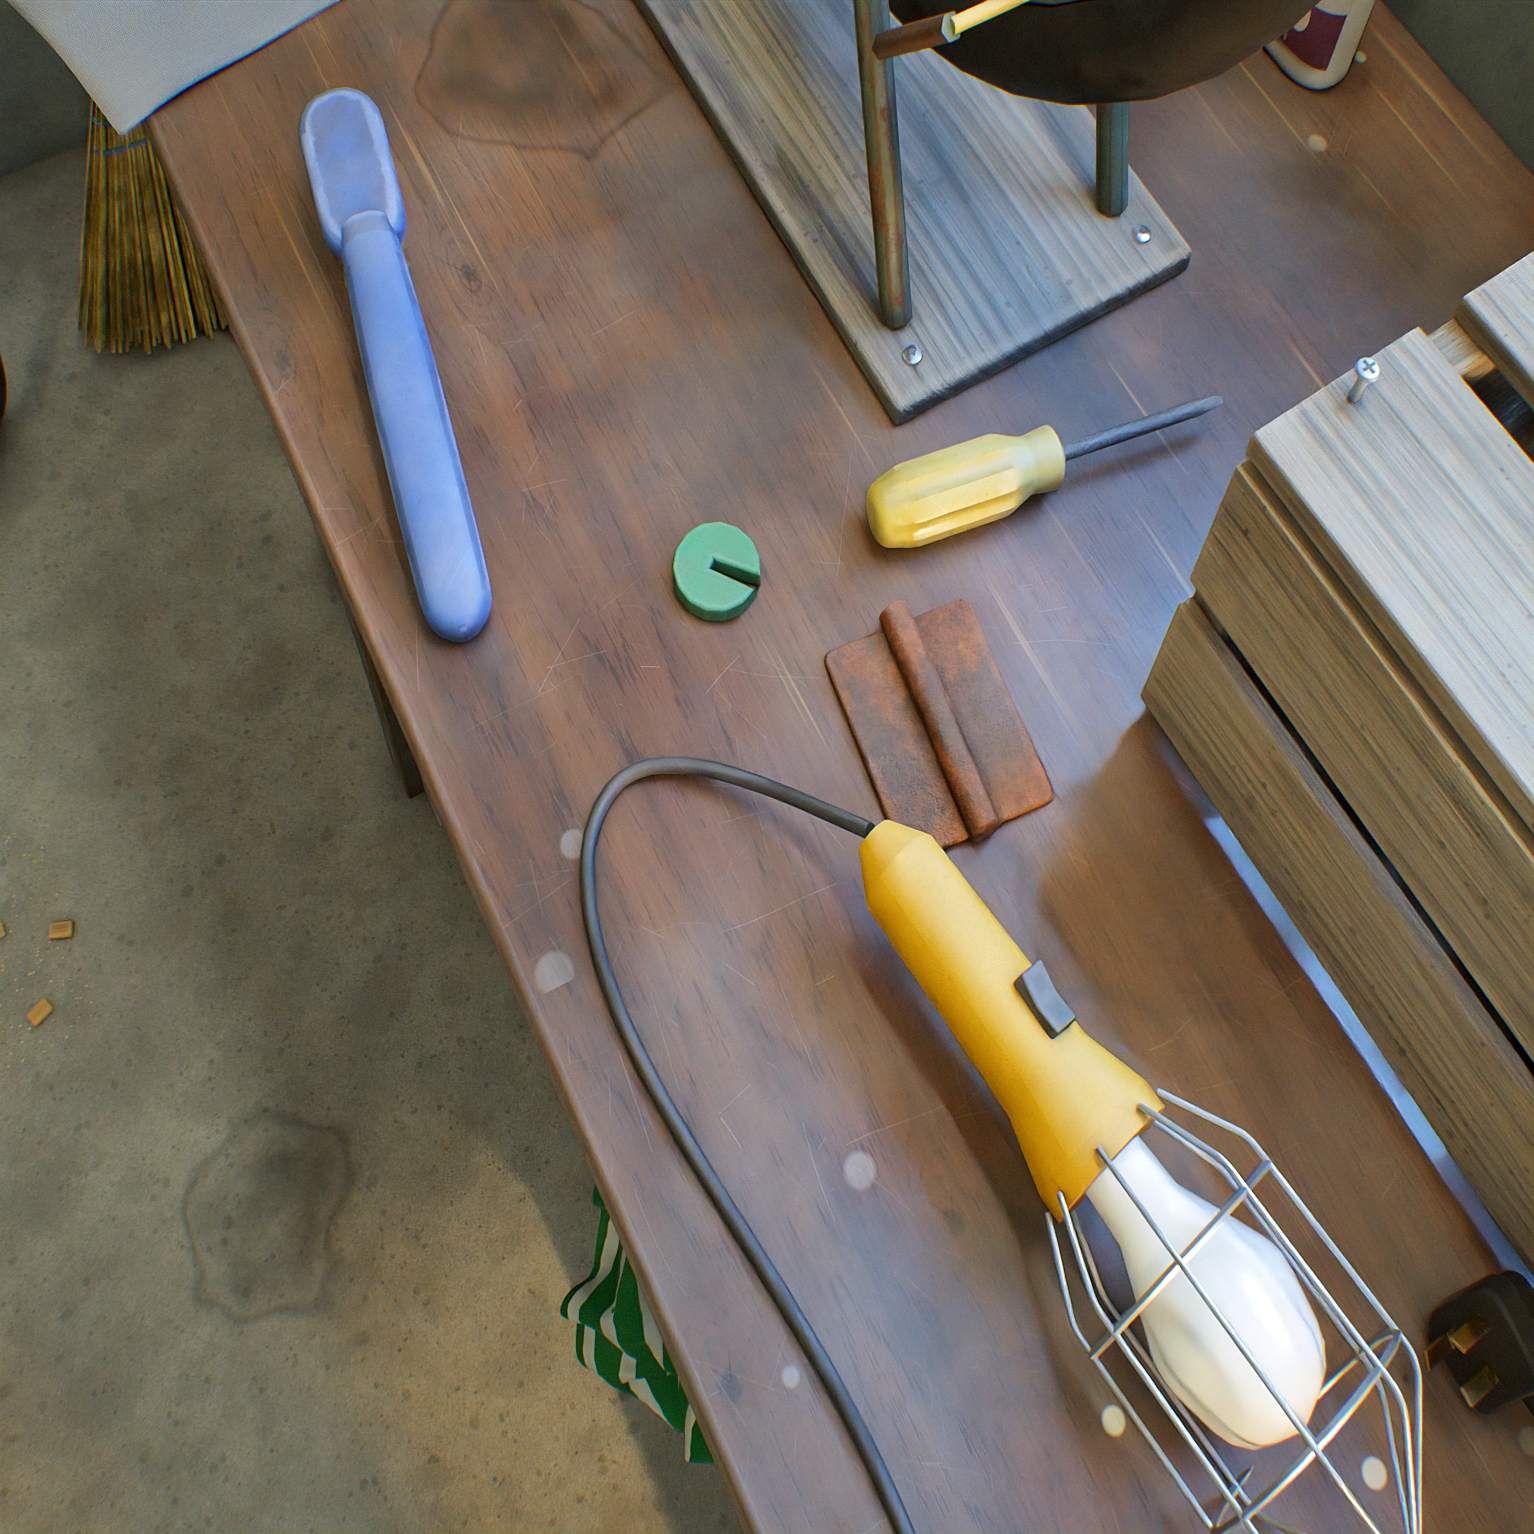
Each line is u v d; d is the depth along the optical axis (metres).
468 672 0.655
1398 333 0.763
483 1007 1.518
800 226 0.752
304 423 0.702
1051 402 0.733
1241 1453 0.546
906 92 0.794
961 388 0.727
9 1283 1.388
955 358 0.724
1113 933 0.624
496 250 0.750
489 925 0.617
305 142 0.713
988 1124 0.589
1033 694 0.667
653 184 0.774
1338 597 0.518
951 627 0.673
